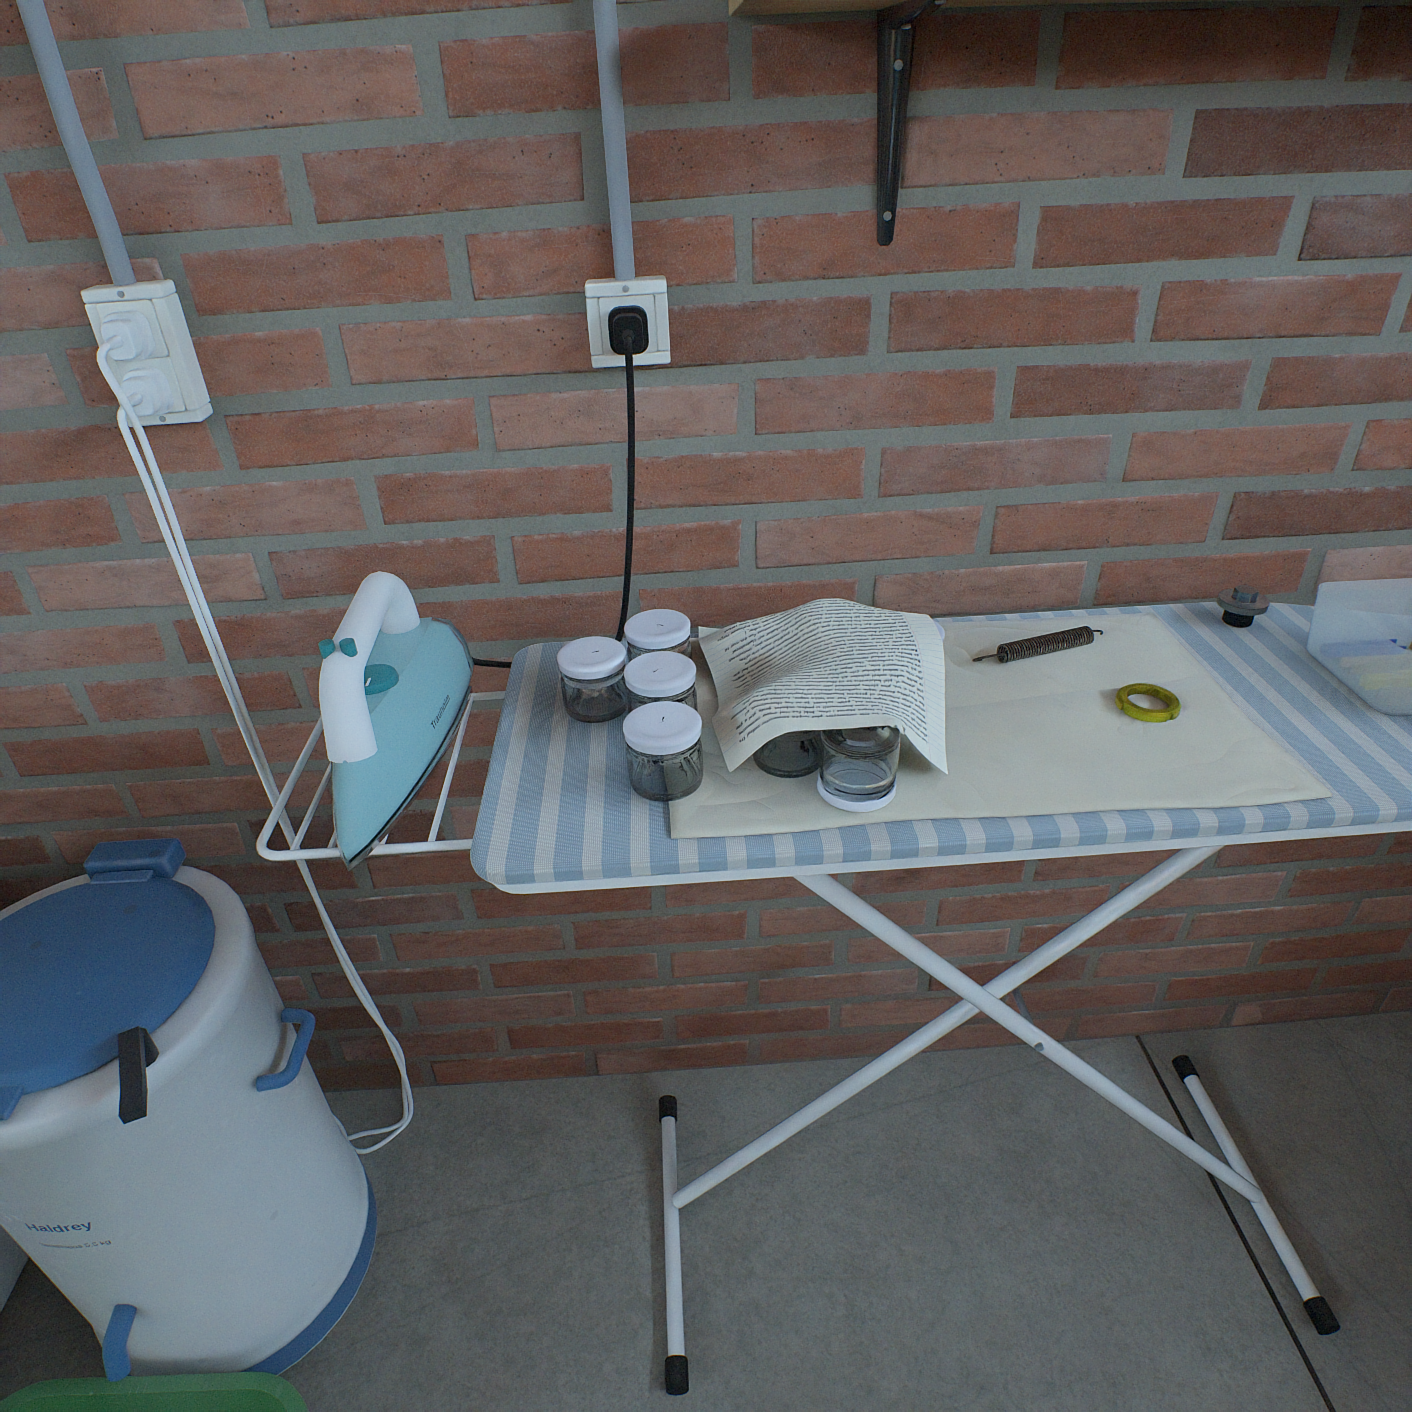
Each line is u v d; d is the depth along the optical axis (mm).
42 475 917
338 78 748
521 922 1293
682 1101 1446
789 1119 1189
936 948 1359
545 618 1033
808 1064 1491
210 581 987
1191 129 798
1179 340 897
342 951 1180
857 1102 1429
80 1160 834
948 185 815
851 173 806
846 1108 1422
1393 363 917
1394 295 882
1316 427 951
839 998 1413
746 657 844
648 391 902
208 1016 886
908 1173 1329
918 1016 1441
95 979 899
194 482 931
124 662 1038
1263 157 810
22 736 1087
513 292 845
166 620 1013
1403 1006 1497
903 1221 1271
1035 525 996
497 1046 1439
